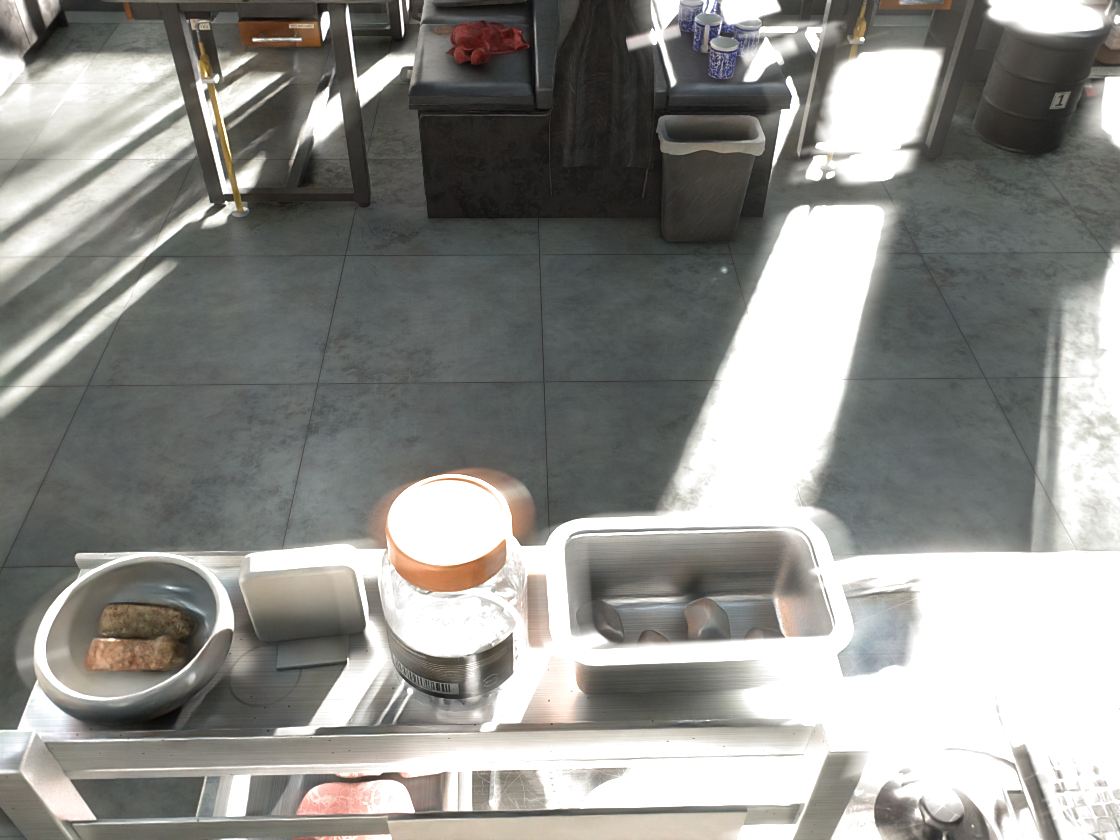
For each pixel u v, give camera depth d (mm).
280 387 2603
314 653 618
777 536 626
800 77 4030
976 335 2815
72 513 2276
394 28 4174
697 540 624
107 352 2694
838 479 2396
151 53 4088
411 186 3355
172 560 632
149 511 2284
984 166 3523
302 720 589
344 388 2605
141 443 2444
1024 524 2302
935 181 3441
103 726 584
